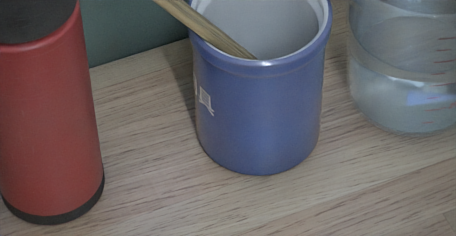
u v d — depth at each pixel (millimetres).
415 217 963
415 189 978
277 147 962
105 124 1022
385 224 959
